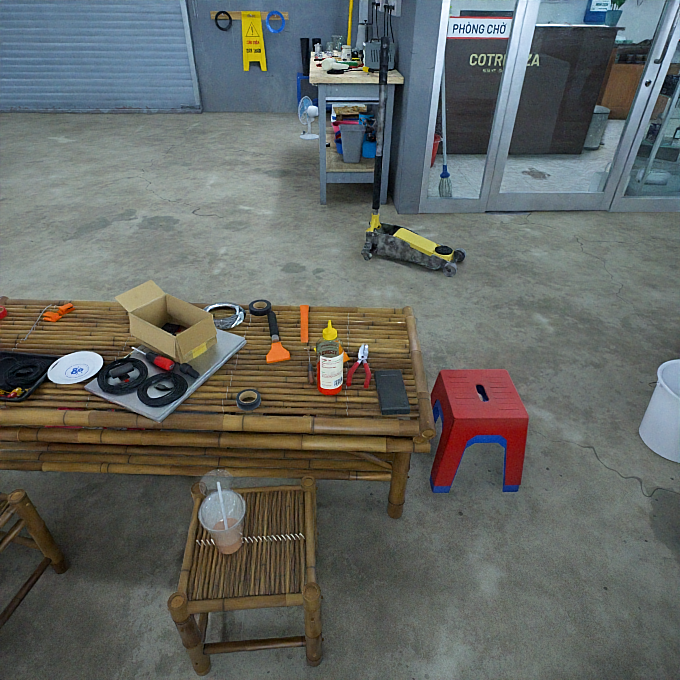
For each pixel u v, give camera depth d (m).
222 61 5.812
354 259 2.826
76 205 3.476
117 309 1.542
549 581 1.292
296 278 2.633
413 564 1.326
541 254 2.907
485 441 1.413
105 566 1.312
